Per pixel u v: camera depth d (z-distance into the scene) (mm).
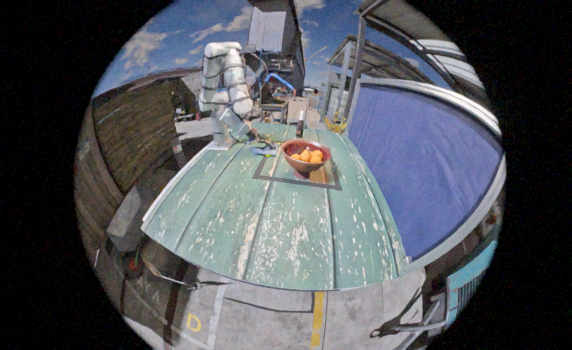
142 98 1161
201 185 620
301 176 728
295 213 560
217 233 443
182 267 892
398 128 566
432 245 263
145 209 769
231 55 417
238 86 518
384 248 437
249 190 634
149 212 423
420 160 411
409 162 489
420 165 411
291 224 517
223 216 505
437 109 252
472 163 117
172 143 1697
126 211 685
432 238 276
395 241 458
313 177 758
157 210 445
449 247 160
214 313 639
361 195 680
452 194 217
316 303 854
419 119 386
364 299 835
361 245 455
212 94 625
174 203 502
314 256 421
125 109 811
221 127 840
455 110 149
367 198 666
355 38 1286
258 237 459
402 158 545
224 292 838
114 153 849
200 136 3264
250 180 689
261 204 579
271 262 393
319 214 566
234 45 390
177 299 597
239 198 590
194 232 423
